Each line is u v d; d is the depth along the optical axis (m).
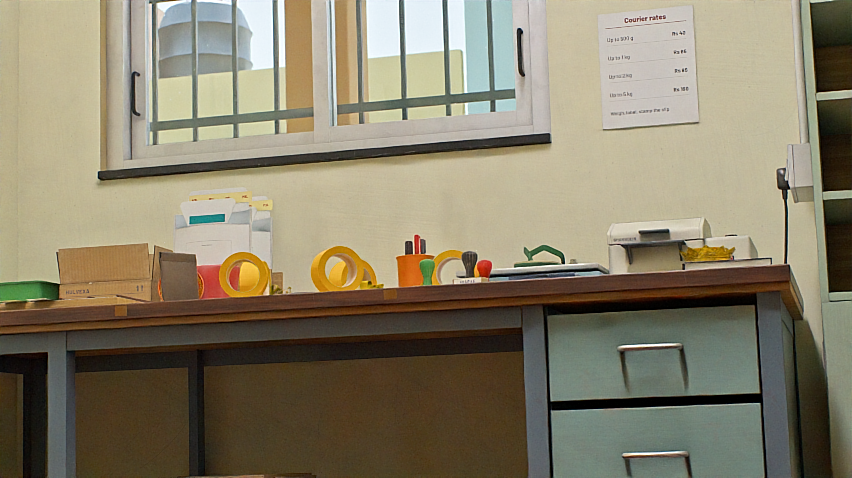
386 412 3.472
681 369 2.633
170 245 3.663
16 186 3.782
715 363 2.619
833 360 2.855
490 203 3.467
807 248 3.272
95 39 3.783
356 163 3.564
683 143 3.369
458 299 2.716
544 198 3.436
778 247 3.288
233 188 3.450
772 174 3.310
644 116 3.394
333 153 3.562
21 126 3.808
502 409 3.403
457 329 2.743
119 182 3.718
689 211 3.347
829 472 3.205
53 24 3.819
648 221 3.148
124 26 3.811
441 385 3.446
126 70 3.805
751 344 2.607
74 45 3.796
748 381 2.601
